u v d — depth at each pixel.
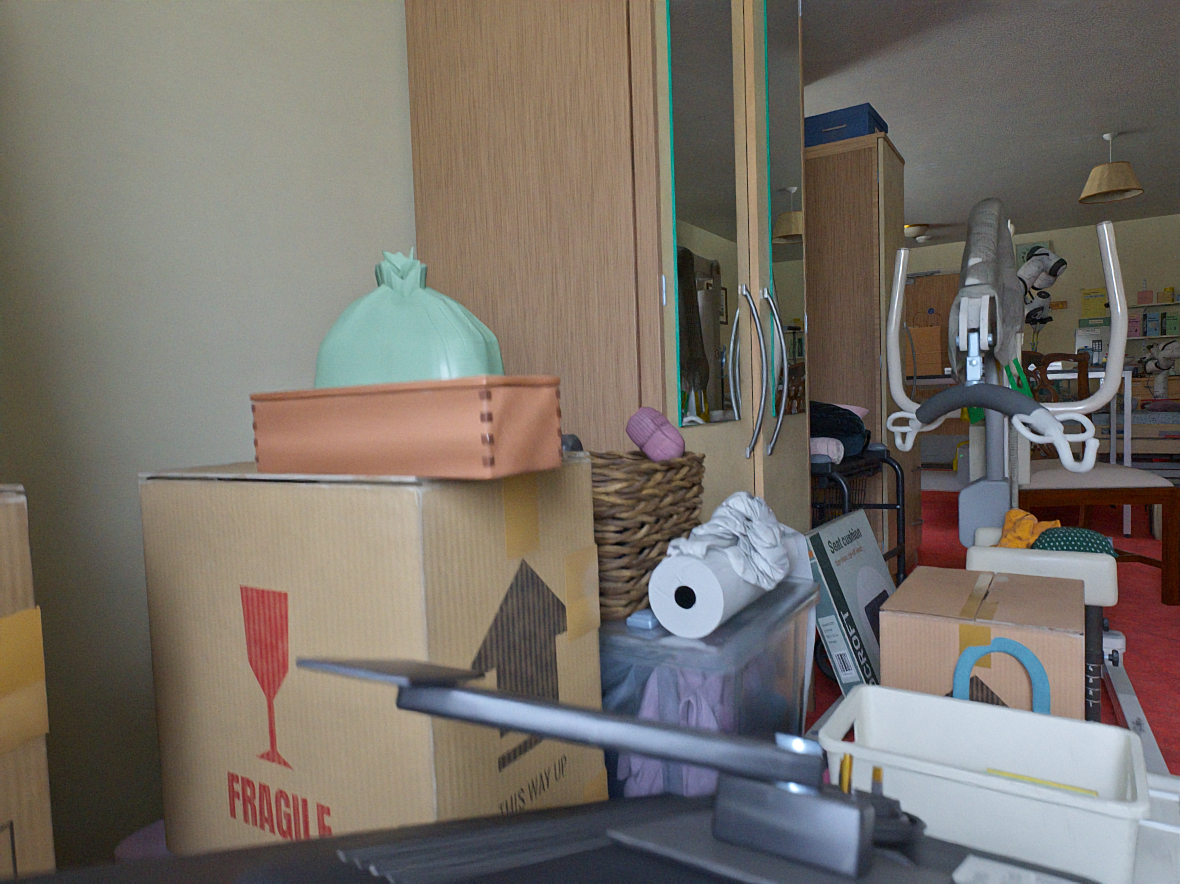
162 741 0.746
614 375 1.269
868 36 3.249
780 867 0.329
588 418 1.302
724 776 0.370
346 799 0.607
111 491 1.031
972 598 1.387
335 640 0.600
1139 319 7.026
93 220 1.012
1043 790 0.614
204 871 0.303
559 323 1.321
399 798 0.575
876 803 0.468
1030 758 0.753
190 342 1.124
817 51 3.375
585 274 1.286
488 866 0.268
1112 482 2.790
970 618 1.273
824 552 1.727
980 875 0.411
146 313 1.070
